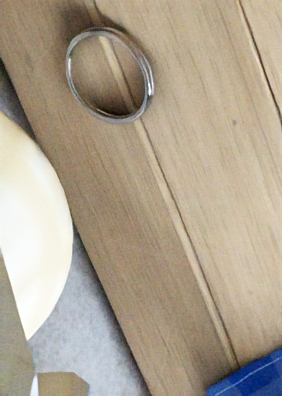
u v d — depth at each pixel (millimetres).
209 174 270
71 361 329
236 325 296
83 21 266
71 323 331
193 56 253
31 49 282
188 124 265
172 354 319
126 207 295
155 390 334
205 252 287
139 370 359
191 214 282
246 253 278
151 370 329
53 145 298
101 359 342
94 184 297
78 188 302
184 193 279
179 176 277
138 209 293
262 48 240
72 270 334
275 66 240
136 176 286
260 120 252
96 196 300
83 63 274
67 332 329
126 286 314
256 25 237
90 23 265
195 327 306
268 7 233
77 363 332
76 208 307
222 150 264
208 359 311
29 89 291
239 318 293
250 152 259
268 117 250
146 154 279
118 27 261
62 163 300
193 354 313
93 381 337
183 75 258
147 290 309
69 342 329
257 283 282
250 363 299
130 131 278
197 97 259
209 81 254
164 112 268
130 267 308
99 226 306
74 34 271
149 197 288
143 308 315
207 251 286
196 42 250
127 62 266
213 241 283
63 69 280
